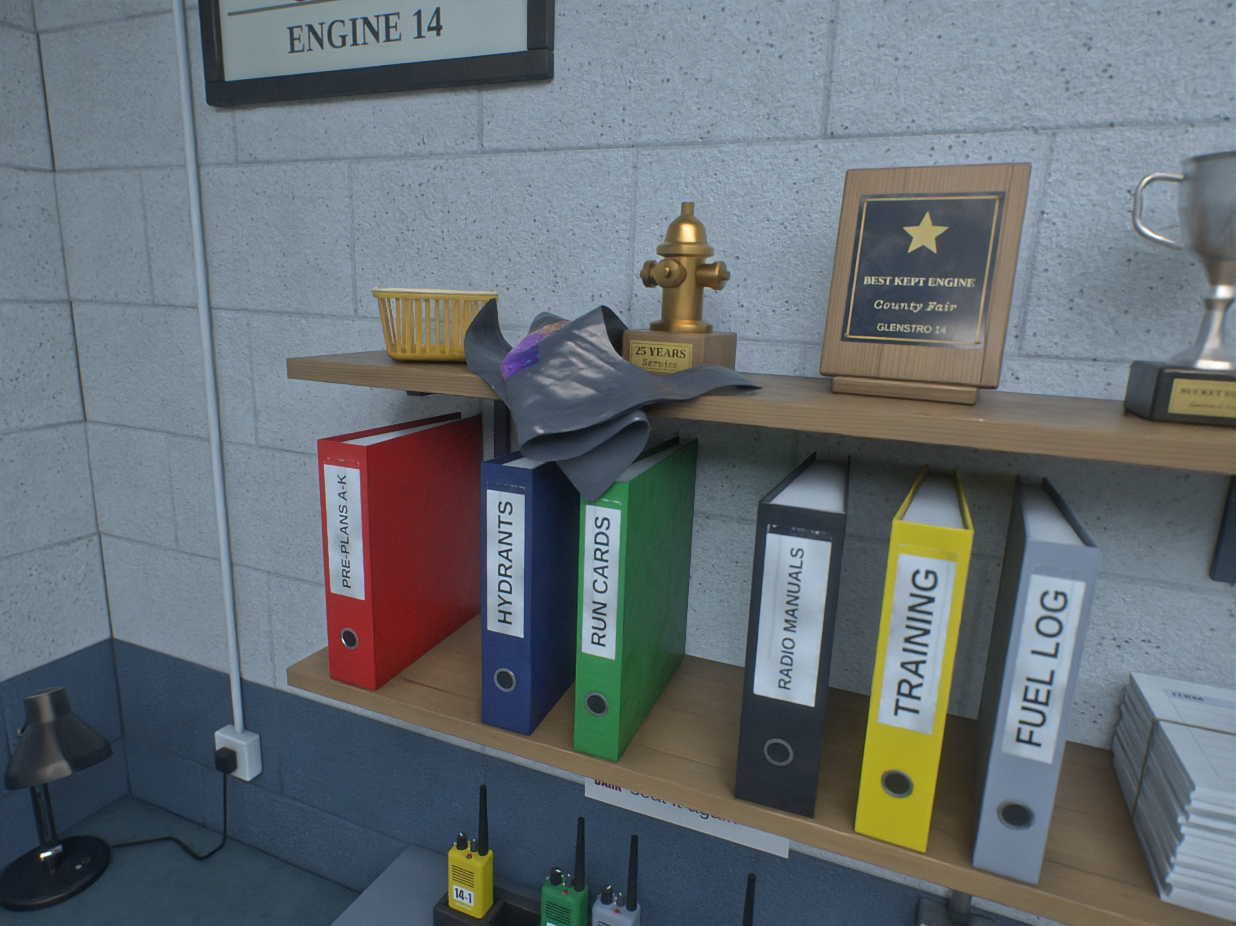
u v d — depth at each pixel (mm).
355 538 859
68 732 1139
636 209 929
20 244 1300
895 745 656
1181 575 774
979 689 875
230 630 1355
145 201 1260
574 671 929
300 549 1272
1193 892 606
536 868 1200
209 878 1386
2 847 1393
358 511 849
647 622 822
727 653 994
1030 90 745
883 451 867
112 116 1250
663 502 827
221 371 1265
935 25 766
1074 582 575
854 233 731
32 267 1322
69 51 1260
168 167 1227
